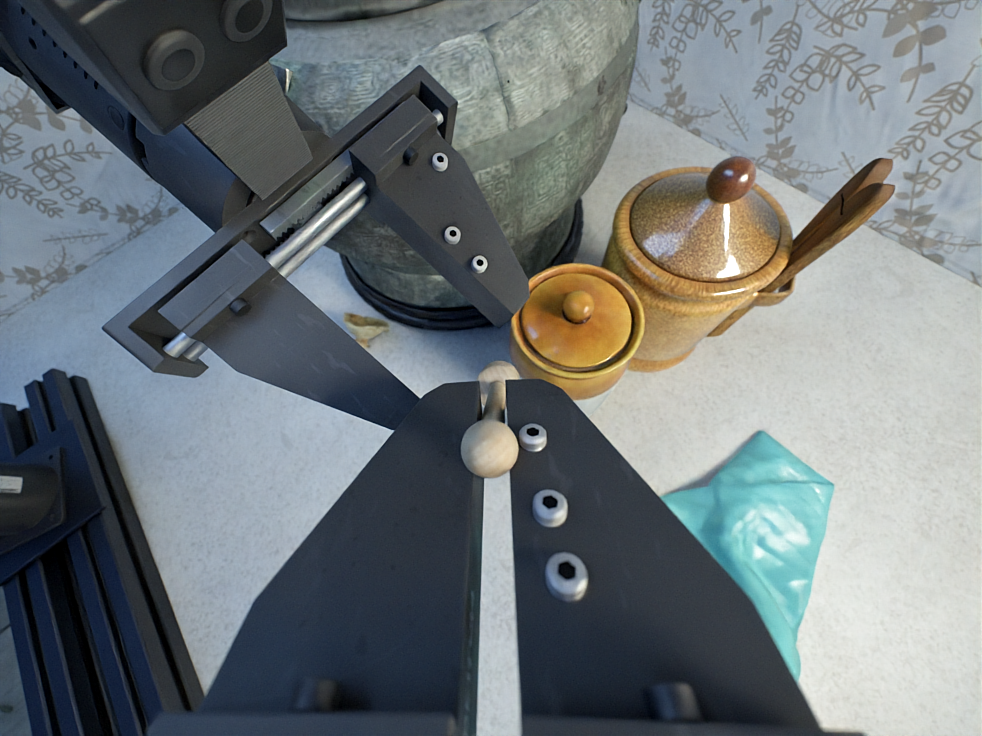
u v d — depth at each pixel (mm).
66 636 343
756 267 256
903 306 405
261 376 121
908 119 366
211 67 79
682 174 289
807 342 402
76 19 53
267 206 125
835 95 396
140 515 414
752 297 299
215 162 111
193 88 80
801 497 322
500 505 375
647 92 550
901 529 329
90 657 350
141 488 426
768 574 313
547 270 294
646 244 271
